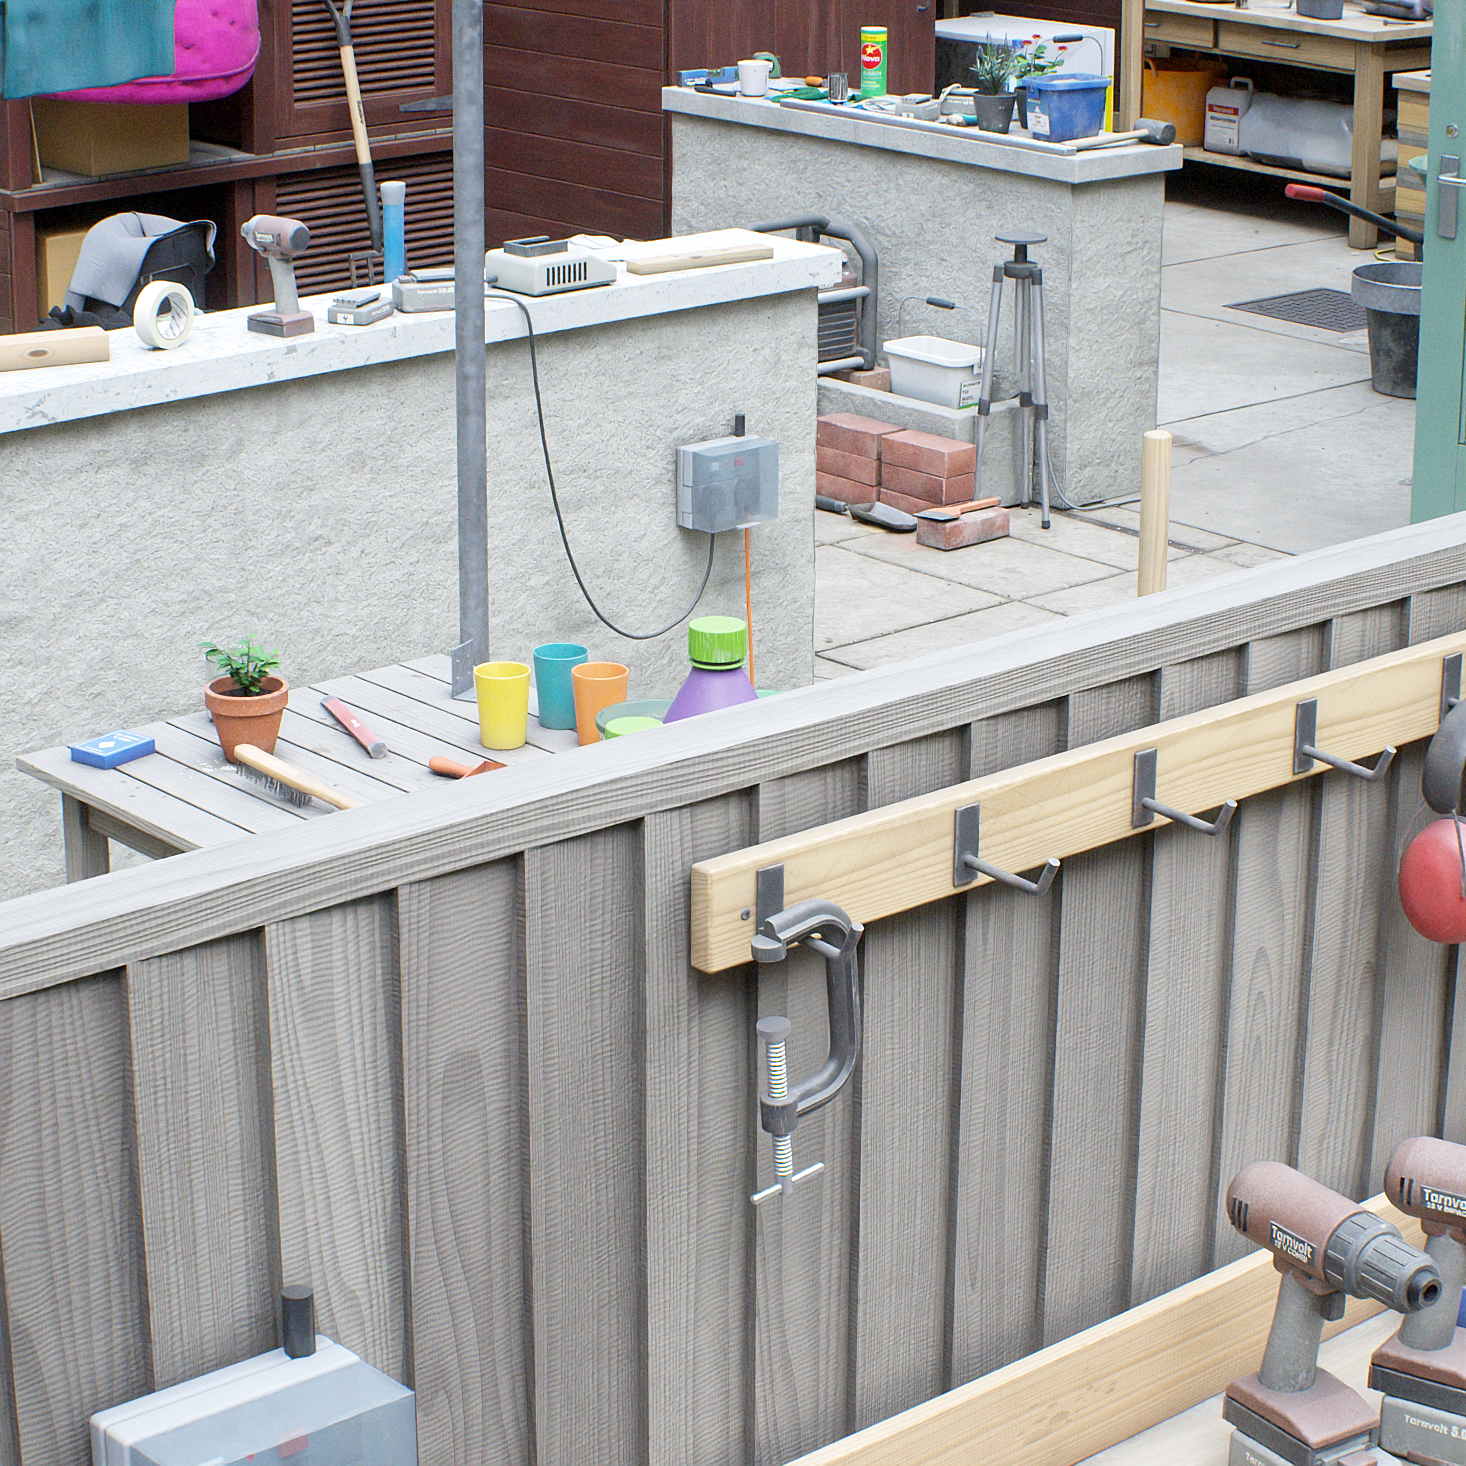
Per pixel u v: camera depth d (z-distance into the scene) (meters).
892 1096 2.472
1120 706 2.538
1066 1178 2.621
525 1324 2.298
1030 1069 2.572
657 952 2.286
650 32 9.758
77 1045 2.006
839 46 10.096
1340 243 12.140
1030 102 8.632
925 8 10.237
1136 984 2.632
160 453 5.922
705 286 6.590
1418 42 12.099
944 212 8.808
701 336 6.658
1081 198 8.498
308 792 4.476
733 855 2.298
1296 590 2.632
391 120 10.177
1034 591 8.049
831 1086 2.328
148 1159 2.052
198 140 10.137
